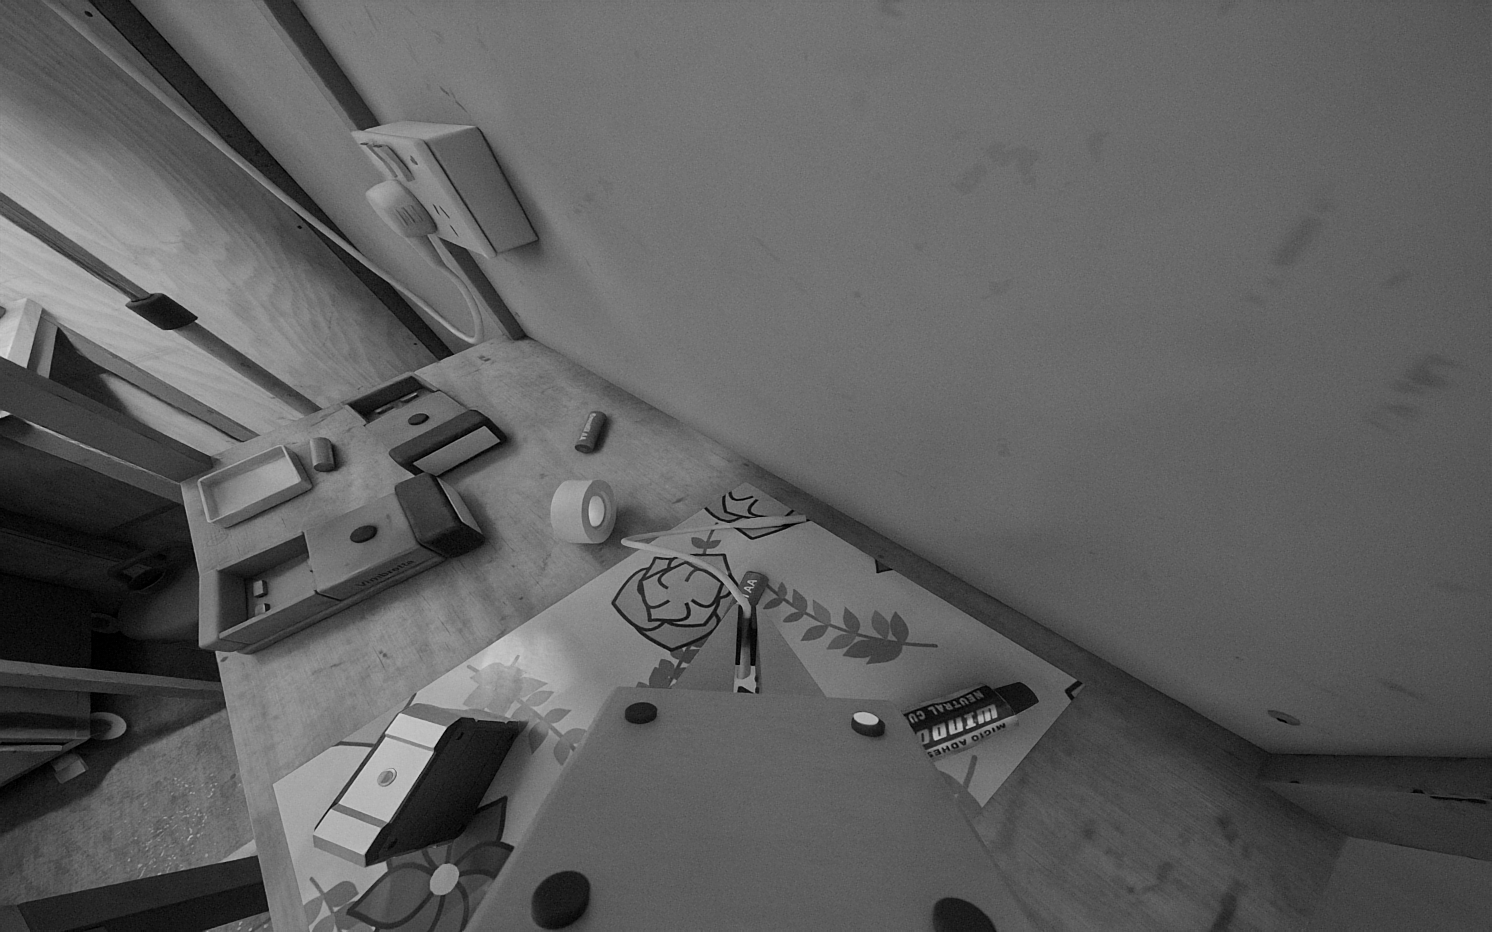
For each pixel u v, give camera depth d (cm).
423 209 31.1
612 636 26.9
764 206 16.2
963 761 20.8
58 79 79.1
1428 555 10.7
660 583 28.9
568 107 19.3
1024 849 18.6
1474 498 9.4
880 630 25.2
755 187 15.8
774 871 5.7
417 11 21.4
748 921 5.1
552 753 23.1
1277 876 17.2
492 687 25.8
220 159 95.2
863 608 26.2
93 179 87.6
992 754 20.8
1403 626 12.2
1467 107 6.5
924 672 23.5
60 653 107.6
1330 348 9.2
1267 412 10.7
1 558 115.0
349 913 19.8
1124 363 12.0
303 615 28.9
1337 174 7.6
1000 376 14.8
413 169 27.0
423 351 143.4
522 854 5.9
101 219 91.1
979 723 19.9
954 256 13.0
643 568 29.9
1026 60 9.1
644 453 37.5
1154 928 16.7
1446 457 9.3
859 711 9.6
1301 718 17.0
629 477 35.8
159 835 97.0
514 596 29.7
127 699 119.5
